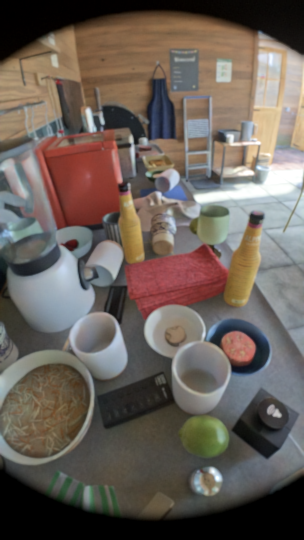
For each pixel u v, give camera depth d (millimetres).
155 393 353
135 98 2850
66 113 1401
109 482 275
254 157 3426
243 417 295
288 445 293
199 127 3142
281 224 2455
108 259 550
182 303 511
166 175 965
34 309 418
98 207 723
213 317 487
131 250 596
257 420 291
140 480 277
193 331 447
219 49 2556
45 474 278
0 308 539
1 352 387
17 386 345
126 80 2689
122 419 325
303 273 1844
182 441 290
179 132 3229
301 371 380
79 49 2352
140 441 318
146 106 2936
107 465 293
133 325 483
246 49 2567
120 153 1081
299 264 1934
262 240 2240
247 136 3092
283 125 4863
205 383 366
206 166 3441
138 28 2286
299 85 4273
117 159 645
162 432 326
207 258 606
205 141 3367
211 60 2647
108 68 2562
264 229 2394
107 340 434
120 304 516
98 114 1387
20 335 476
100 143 602
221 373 330
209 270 574
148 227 790
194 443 273
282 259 2000
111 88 2724
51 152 594
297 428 309
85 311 493
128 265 612
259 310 492
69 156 608
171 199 942
